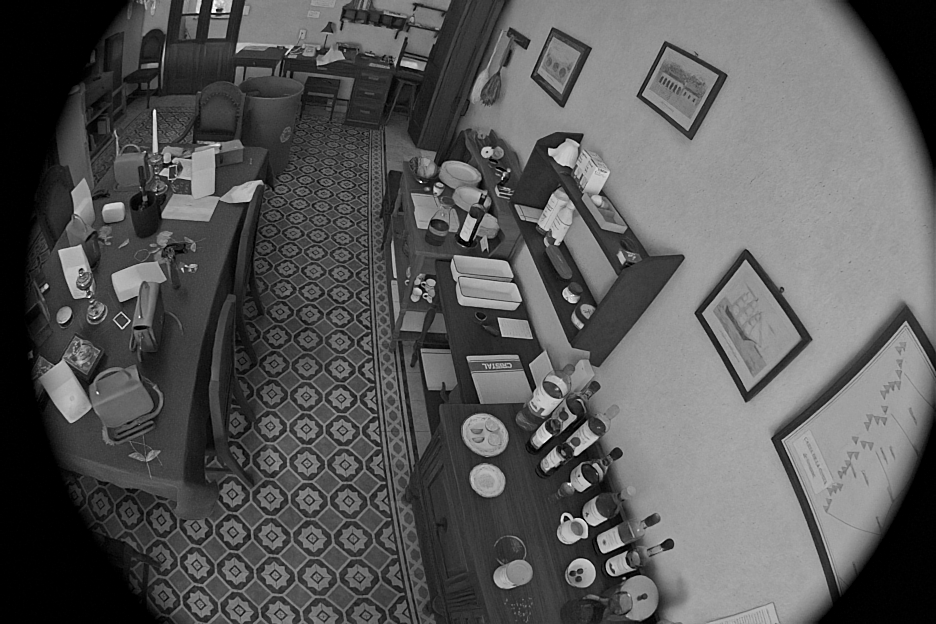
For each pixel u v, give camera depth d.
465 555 1.109
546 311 1.833
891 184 0.516
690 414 1.049
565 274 1.491
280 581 1.324
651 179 1.273
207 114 2.344
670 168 1.191
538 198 1.839
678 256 1.127
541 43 2.034
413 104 4.636
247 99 2.665
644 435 1.206
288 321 2.349
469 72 2.778
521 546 1.072
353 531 1.647
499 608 0.906
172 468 0.906
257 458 1.703
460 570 1.151
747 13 0.827
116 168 1.479
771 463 0.769
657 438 1.153
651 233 1.268
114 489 1.179
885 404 0.503
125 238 1.371
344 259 2.895
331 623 1.272
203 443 1.179
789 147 0.781
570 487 1.183
